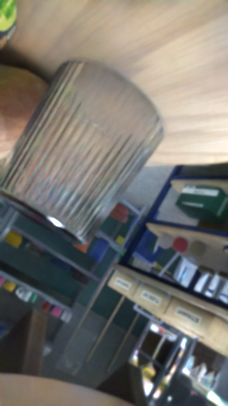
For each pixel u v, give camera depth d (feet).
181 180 7.027
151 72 0.621
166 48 0.550
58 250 11.112
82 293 11.682
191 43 0.514
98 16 0.567
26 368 0.216
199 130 0.700
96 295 11.853
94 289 11.902
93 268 11.770
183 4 0.461
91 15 0.574
